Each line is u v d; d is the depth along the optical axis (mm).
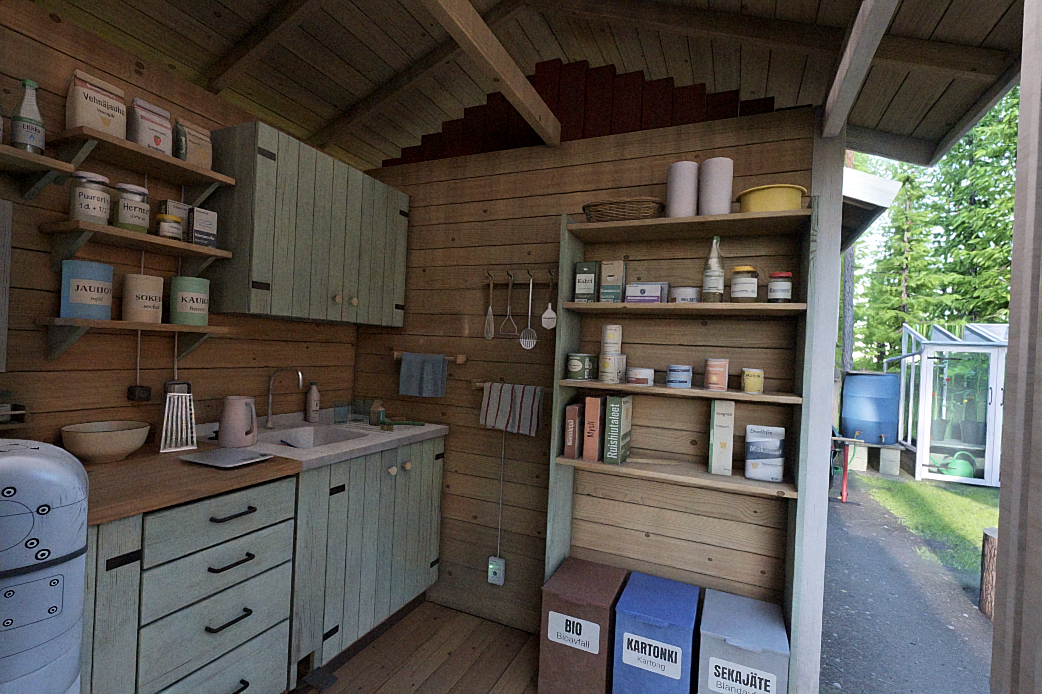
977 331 5527
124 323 1413
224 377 1927
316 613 1649
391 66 2100
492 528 2227
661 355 1928
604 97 2093
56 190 1431
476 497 2264
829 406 1691
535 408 2048
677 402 1900
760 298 1786
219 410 1914
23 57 1354
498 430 2232
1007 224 19824
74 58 1461
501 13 1943
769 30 1543
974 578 2924
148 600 1166
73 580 365
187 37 1707
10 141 1269
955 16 1266
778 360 1758
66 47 1438
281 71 1958
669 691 1547
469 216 2304
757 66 1818
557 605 1707
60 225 1346
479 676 1847
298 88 2066
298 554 1568
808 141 1730
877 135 1911
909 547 3378
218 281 1744
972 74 1339
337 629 1740
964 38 1322
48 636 355
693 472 1710
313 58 1944
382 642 2028
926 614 2462
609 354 1790
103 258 1544
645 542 1942
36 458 353
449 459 2328
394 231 2348
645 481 1946
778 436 1627
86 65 1483
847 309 12322
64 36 1432
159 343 1705
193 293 1639
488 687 1789
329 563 1692
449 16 1317
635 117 2036
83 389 1512
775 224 1636
